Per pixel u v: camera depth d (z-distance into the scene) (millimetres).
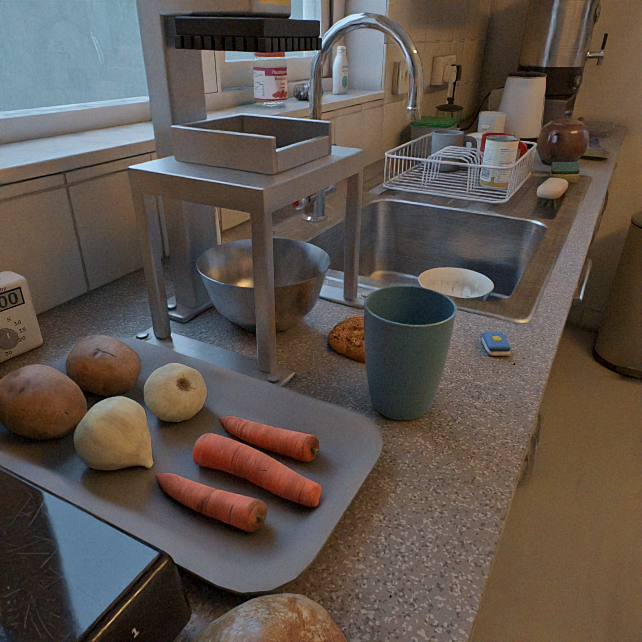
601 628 1303
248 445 493
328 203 1194
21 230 668
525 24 2033
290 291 615
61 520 340
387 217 1244
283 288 607
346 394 569
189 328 690
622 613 1337
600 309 2554
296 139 646
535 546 1501
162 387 494
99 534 330
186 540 393
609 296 2279
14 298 600
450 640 343
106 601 293
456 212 1172
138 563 313
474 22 2124
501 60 2329
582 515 1600
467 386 586
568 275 860
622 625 1311
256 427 485
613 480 1728
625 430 1946
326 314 730
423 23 1663
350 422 495
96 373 531
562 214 1141
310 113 995
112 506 410
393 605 362
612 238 2407
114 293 778
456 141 1391
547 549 1493
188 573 381
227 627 289
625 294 2161
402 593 370
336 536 410
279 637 279
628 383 2207
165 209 676
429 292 532
